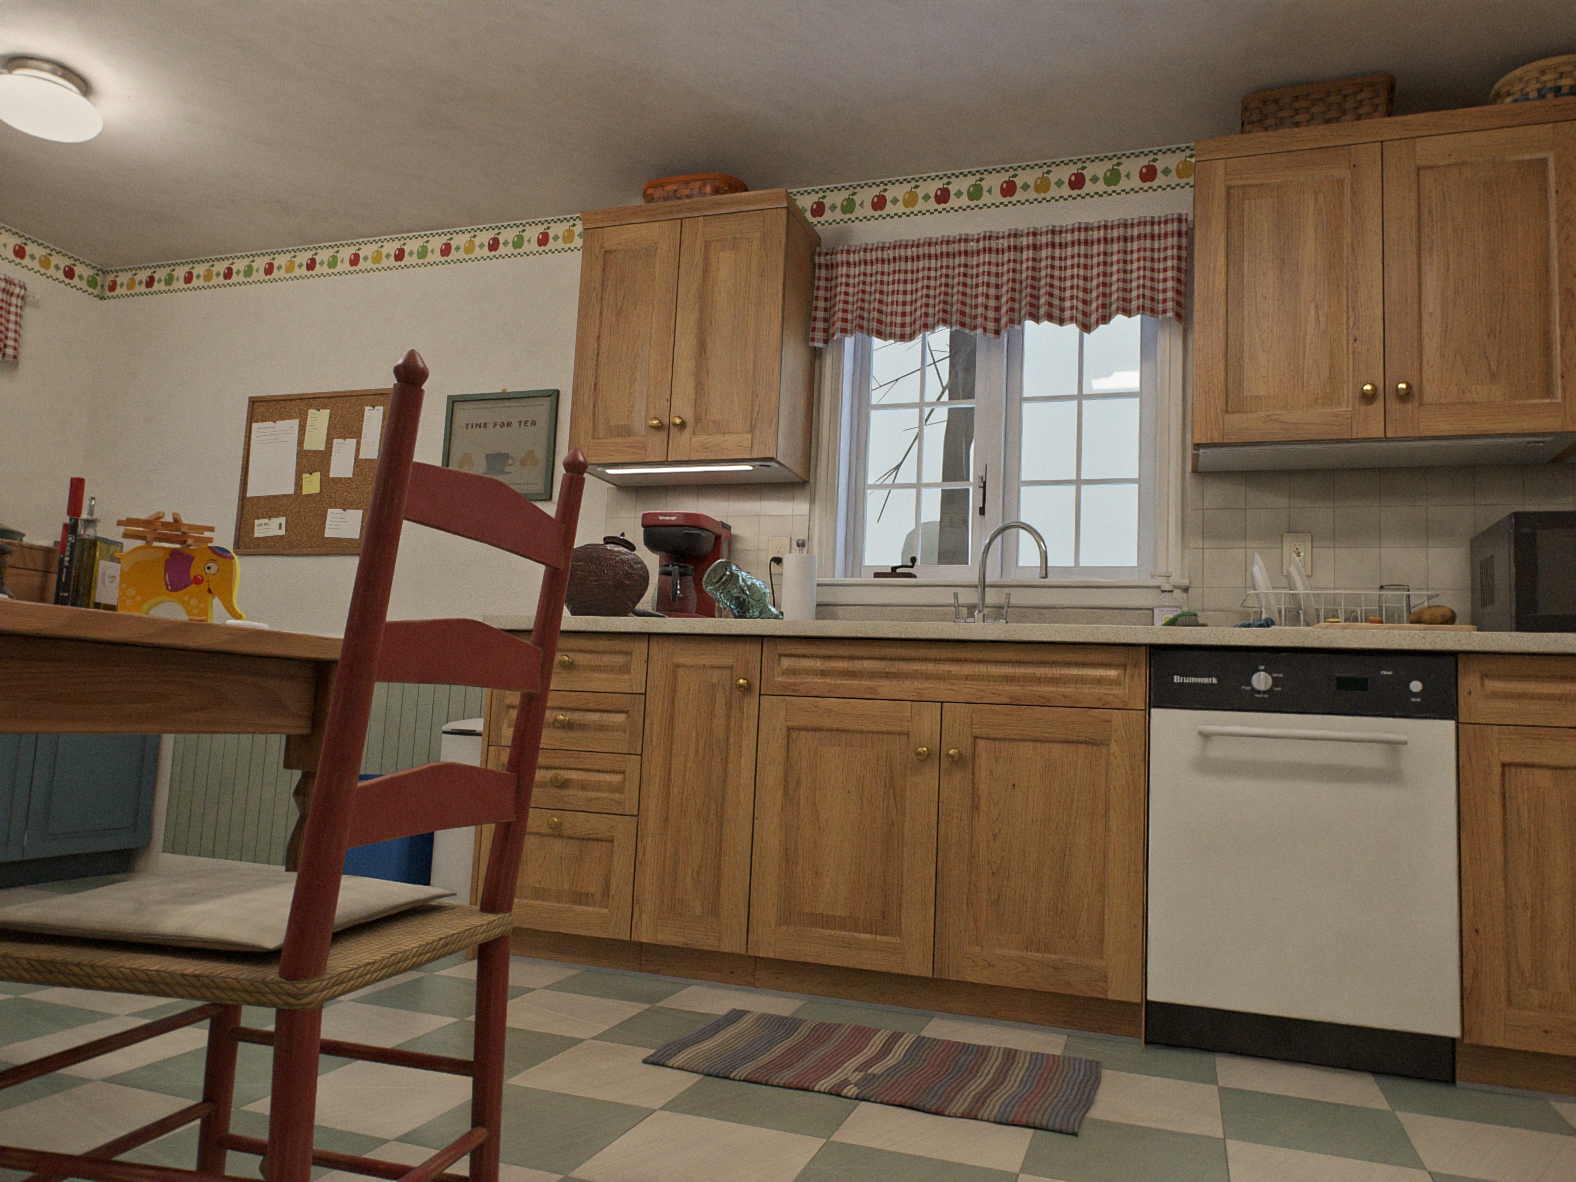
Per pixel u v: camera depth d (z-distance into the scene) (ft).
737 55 9.391
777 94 9.950
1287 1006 7.549
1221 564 9.887
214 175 12.035
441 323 12.993
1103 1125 6.339
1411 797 7.459
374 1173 4.013
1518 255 8.488
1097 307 10.226
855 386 11.598
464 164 11.522
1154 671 8.062
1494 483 9.272
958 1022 8.388
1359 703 7.609
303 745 4.813
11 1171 5.074
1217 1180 5.632
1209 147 9.286
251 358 13.871
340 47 9.548
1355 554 9.547
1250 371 9.015
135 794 13.185
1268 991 7.597
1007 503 10.999
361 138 11.087
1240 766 7.821
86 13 9.236
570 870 9.430
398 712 12.547
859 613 10.869
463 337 12.868
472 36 9.301
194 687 4.229
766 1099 6.505
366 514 12.976
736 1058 7.206
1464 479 9.347
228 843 13.102
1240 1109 6.724
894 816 8.605
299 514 13.295
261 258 14.013
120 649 3.931
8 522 13.682
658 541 10.589
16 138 11.423
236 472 13.730
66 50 9.791
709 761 9.141
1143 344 10.755
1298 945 7.572
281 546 13.326
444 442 12.705
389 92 10.221
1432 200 8.736
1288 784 7.709
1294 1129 6.423
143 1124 5.692
